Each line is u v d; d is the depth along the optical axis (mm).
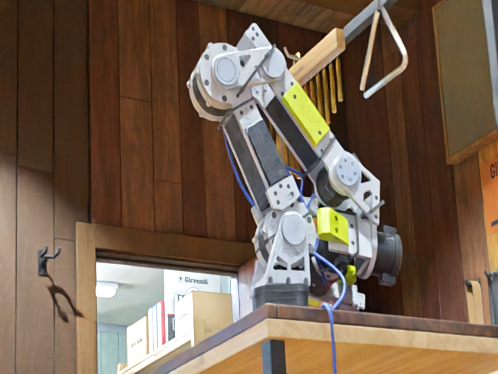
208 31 6375
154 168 5970
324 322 1528
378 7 2095
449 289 5762
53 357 5416
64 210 5635
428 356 1653
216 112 1748
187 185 6050
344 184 1748
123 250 5733
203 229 6036
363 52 6645
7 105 5610
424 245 5975
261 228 1719
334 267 1671
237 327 1551
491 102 5512
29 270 5459
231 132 1759
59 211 5619
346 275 1835
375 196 1764
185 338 7204
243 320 1537
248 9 6515
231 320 7354
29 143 5623
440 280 5833
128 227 5801
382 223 6331
